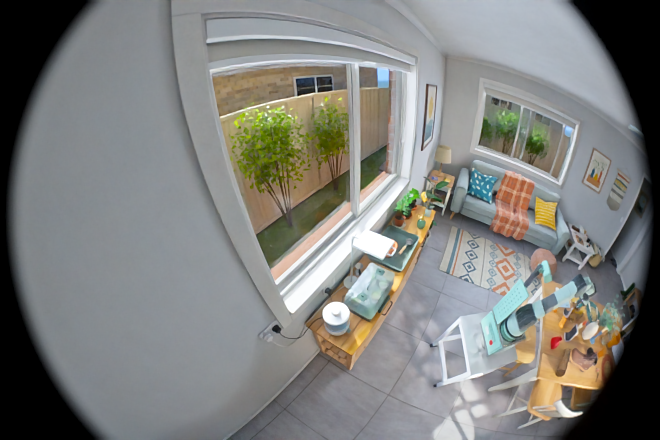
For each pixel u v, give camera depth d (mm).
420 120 1683
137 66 180
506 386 735
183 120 318
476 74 1980
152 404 317
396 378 1271
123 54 141
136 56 166
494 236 2413
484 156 2606
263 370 909
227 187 461
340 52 649
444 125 2814
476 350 852
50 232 107
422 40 1191
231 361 667
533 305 601
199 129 348
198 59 270
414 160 1884
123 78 169
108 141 196
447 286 1933
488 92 2045
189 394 483
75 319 147
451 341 1437
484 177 2426
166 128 294
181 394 446
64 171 124
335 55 637
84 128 140
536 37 405
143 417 259
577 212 1621
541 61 705
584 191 1402
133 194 276
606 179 933
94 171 187
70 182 142
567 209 1782
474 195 2504
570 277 1440
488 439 524
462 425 753
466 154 2820
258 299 707
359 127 1055
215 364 590
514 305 663
